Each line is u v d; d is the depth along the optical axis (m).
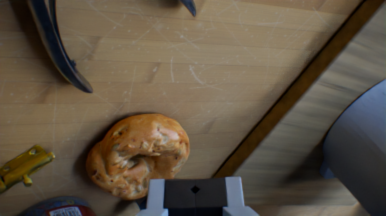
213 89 0.533
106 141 0.494
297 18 0.517
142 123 0.491
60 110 0.458
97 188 0.558
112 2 0.406
